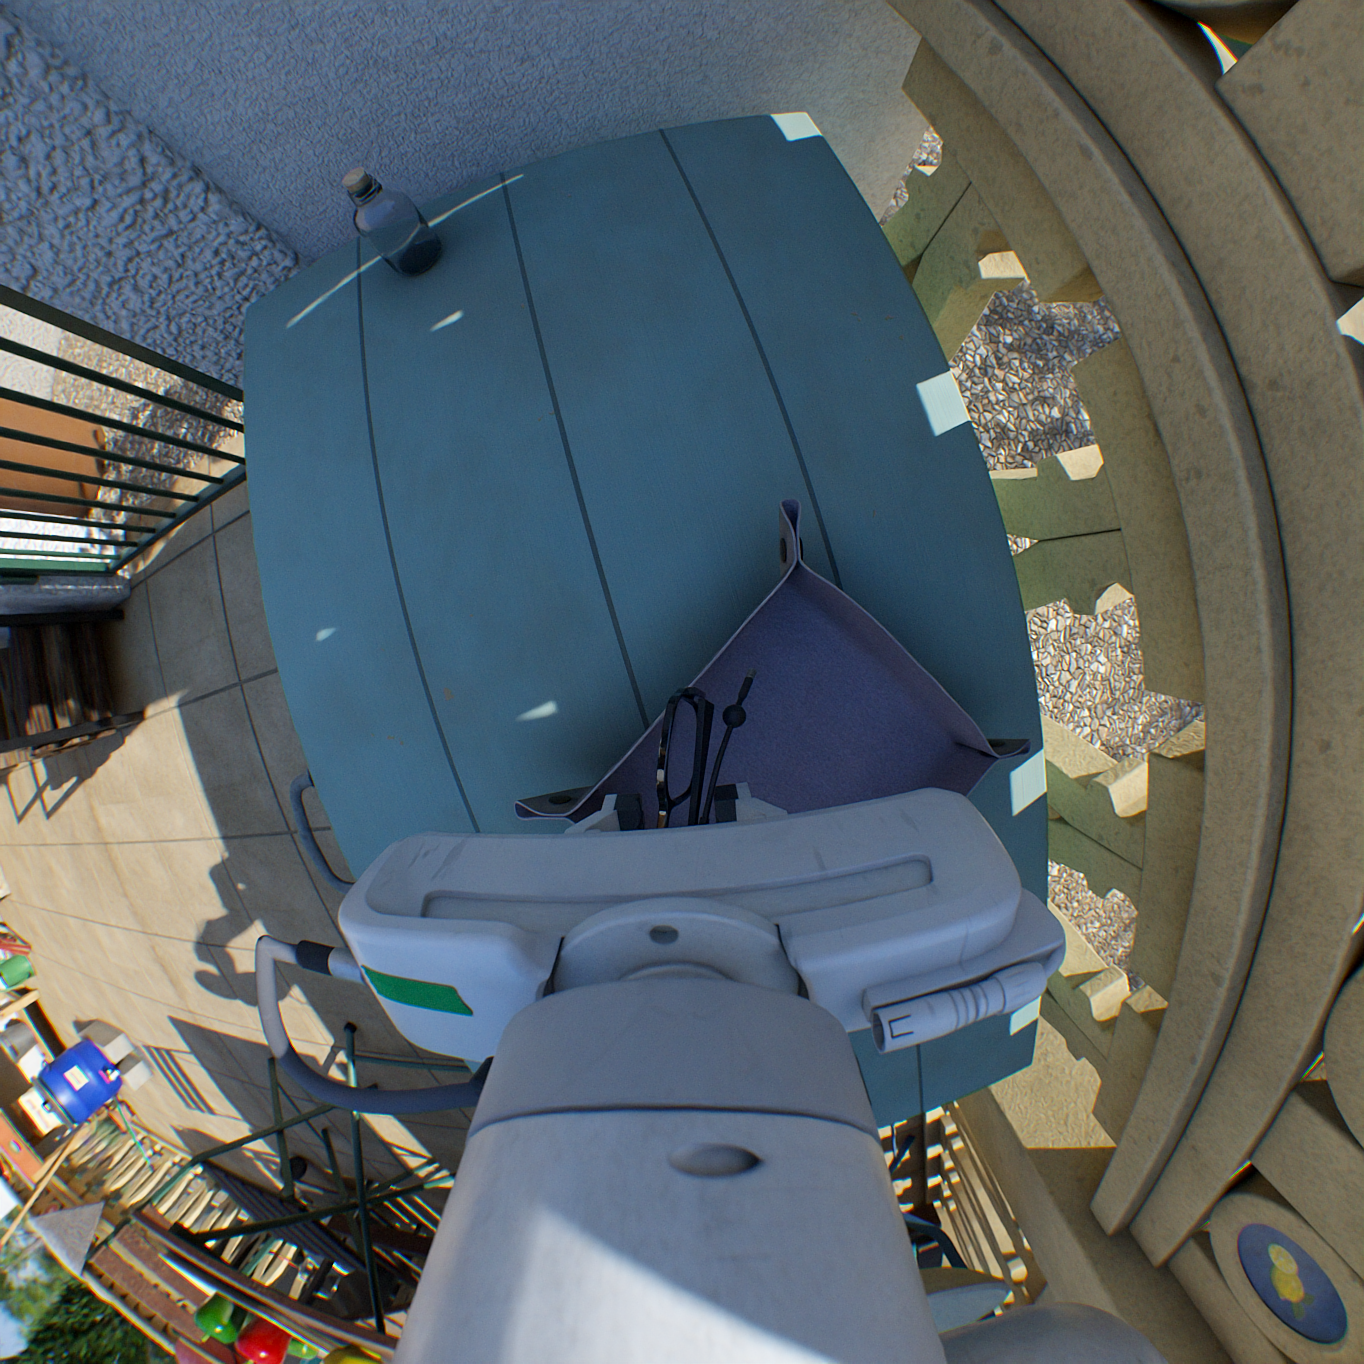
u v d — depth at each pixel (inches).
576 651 11.76
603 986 2.94
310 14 5.08
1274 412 4.09
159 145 5.75
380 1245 22.56
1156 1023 7.97
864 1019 3.83
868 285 11.45
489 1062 3.37
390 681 11.91
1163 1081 5.62
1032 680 11.46
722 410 11.60
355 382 11.85
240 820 33.96
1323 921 3.18
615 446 11.68
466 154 12.53
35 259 5.45
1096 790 12.24
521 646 11.80
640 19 8.68
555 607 11.76
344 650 11.94
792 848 5.64
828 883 4.99
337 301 11.85
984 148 8.31
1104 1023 10.77
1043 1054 15.43
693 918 4.02
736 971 4.09
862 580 11.57
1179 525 7.56
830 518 11.57
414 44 7.39
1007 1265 12.59
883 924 4.01
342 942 33.83
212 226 9.47
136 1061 35.51
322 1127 34.89
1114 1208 5.23
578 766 11.80
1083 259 7.47
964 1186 23.48
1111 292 6.08
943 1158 30.30
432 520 11.82
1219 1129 3.61
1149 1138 5.26
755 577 11.64
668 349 11.62
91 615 29.70
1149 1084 6.08
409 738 11.92
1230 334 4.41
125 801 34.69
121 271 8.38
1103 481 9.92
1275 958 4.04
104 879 35.31
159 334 12.08
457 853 6.00
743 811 7.60
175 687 34.01
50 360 10.00
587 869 5.64
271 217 11.00
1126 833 10.65
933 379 11.44
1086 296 9.11
